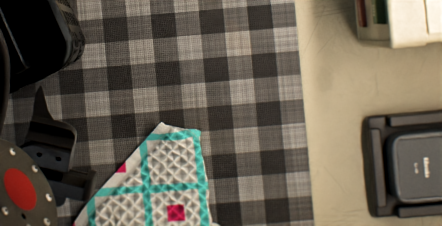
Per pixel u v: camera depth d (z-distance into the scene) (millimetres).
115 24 920
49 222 586
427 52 921
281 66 919
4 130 918
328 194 918
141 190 910
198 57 919
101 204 906
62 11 730
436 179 879
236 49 919
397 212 894
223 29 920
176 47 919
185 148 903
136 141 917
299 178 916
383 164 898
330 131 919
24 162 599
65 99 918
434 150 880
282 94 918
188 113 918
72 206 916
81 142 917
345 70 921
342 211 918
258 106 918
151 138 909
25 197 583
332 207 918
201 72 919
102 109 918
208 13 920
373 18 827
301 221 915
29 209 580
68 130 693
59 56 697
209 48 919
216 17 920
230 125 918
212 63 919
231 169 917
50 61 698
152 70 919
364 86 920
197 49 919
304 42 921
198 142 903
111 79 919
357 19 910
